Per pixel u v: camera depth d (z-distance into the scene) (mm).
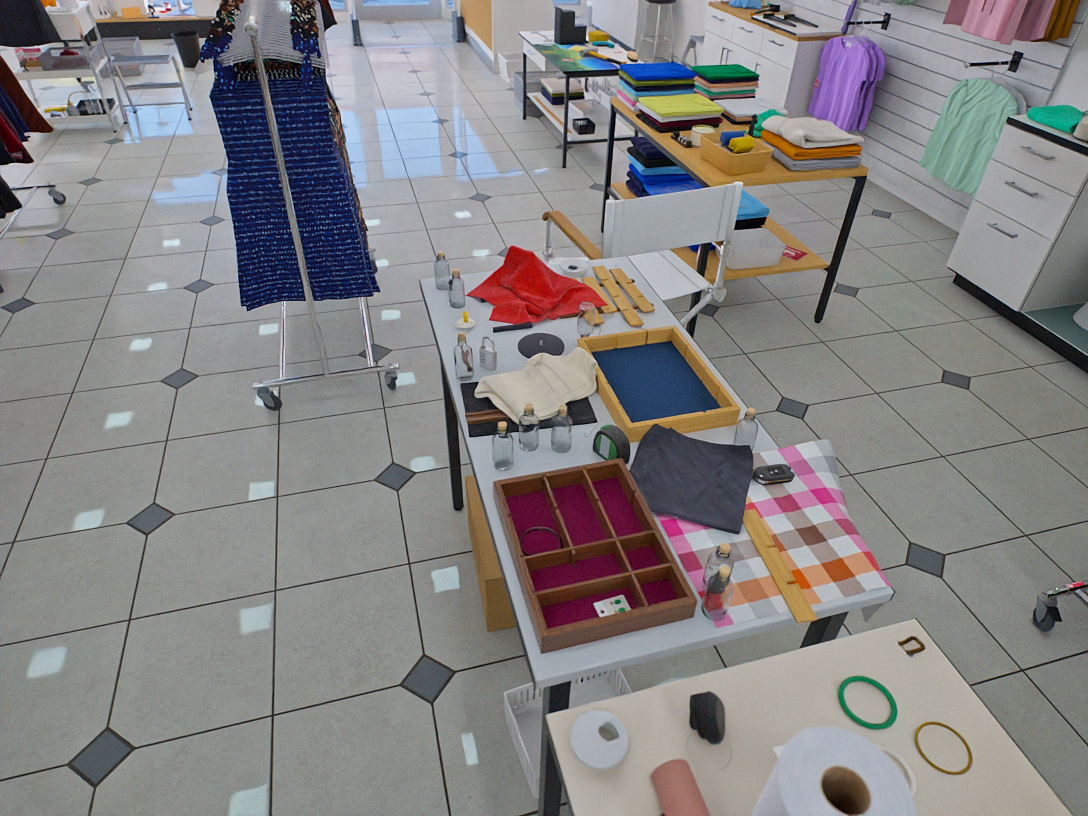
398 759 1733
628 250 2408
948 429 2776
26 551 2206
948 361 3149
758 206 3265
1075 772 1745
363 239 2525
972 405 2901
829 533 1210
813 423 2786
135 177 4616
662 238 2433
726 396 1447
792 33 4748
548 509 1239
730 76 3495
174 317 3292
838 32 4789
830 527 1220
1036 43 3566
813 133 2862
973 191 3902
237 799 1653
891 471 2580
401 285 3576
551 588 1108
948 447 2691
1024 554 2287
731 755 916
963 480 2551
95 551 2213
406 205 4360
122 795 1654
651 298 1838
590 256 2447
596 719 925
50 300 3386
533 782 1621
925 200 4403
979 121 3810
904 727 950
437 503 2405
